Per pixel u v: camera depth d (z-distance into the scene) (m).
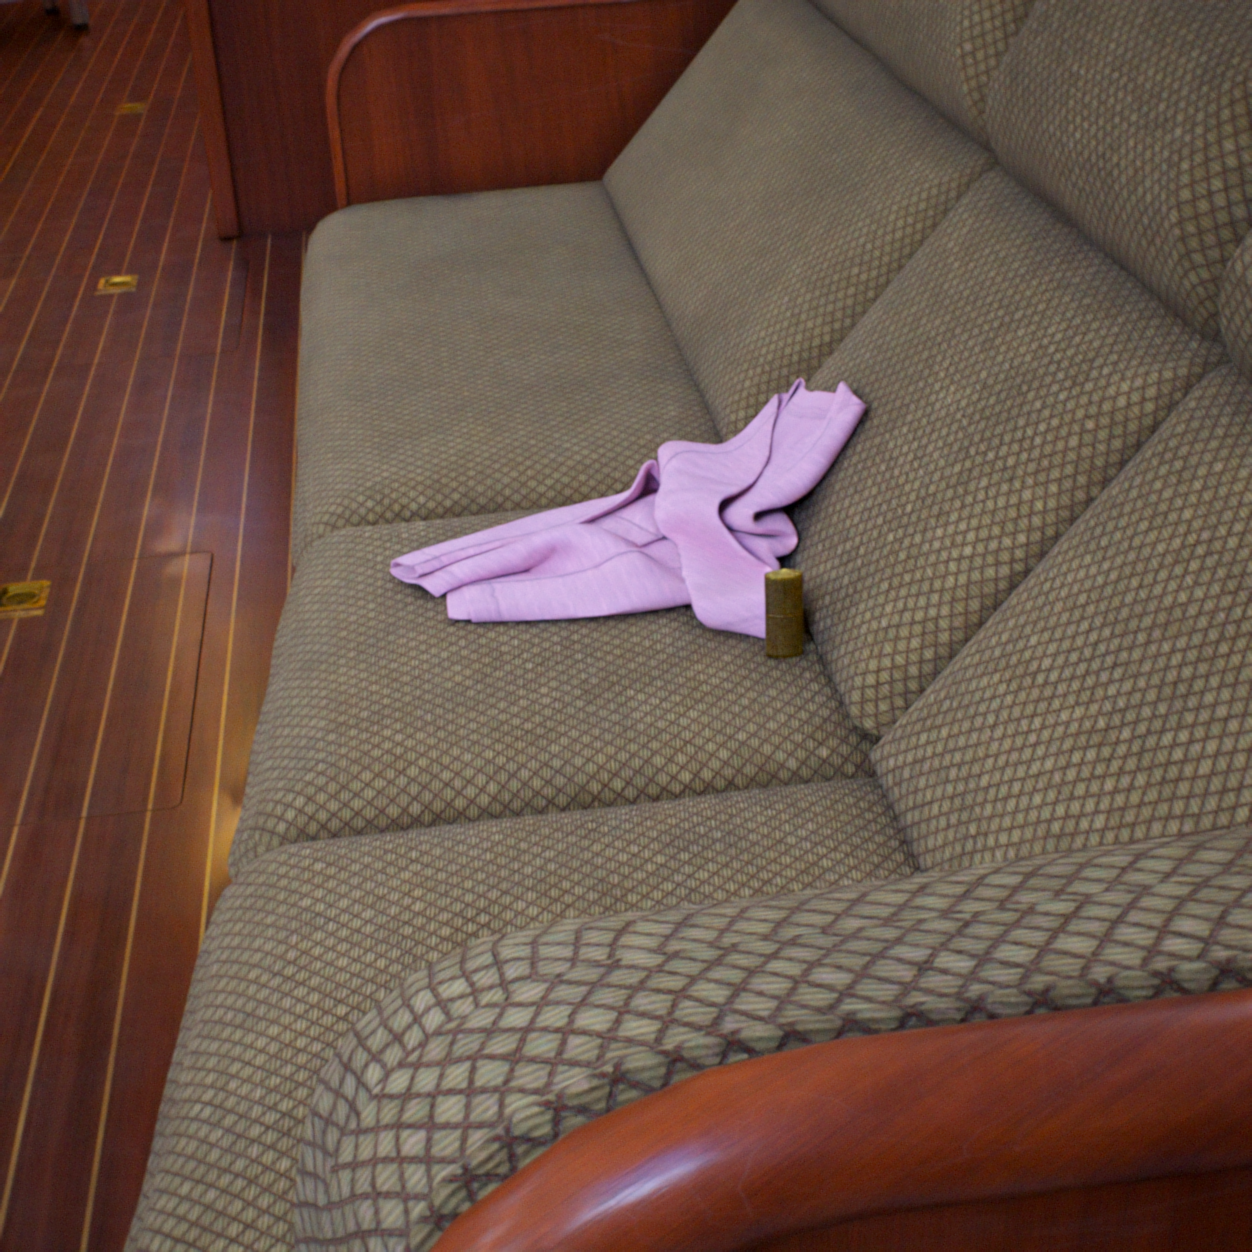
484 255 2.139
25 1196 1.496
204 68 3.578
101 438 2.857
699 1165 0.384
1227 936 0.464
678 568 1.416
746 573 1.396
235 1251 0.867
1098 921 0.476
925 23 1.607
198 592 2.397
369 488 1.608
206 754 2.058
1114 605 1.047
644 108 2.353
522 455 1.641
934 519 1.251
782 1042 0.438
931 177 1.558
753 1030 0.438
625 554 1.400
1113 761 0.973
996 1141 0.386
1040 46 1.369
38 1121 1.570
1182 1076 0.391
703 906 0.516
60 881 1.865
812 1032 0.438
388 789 1.210
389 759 1.228
